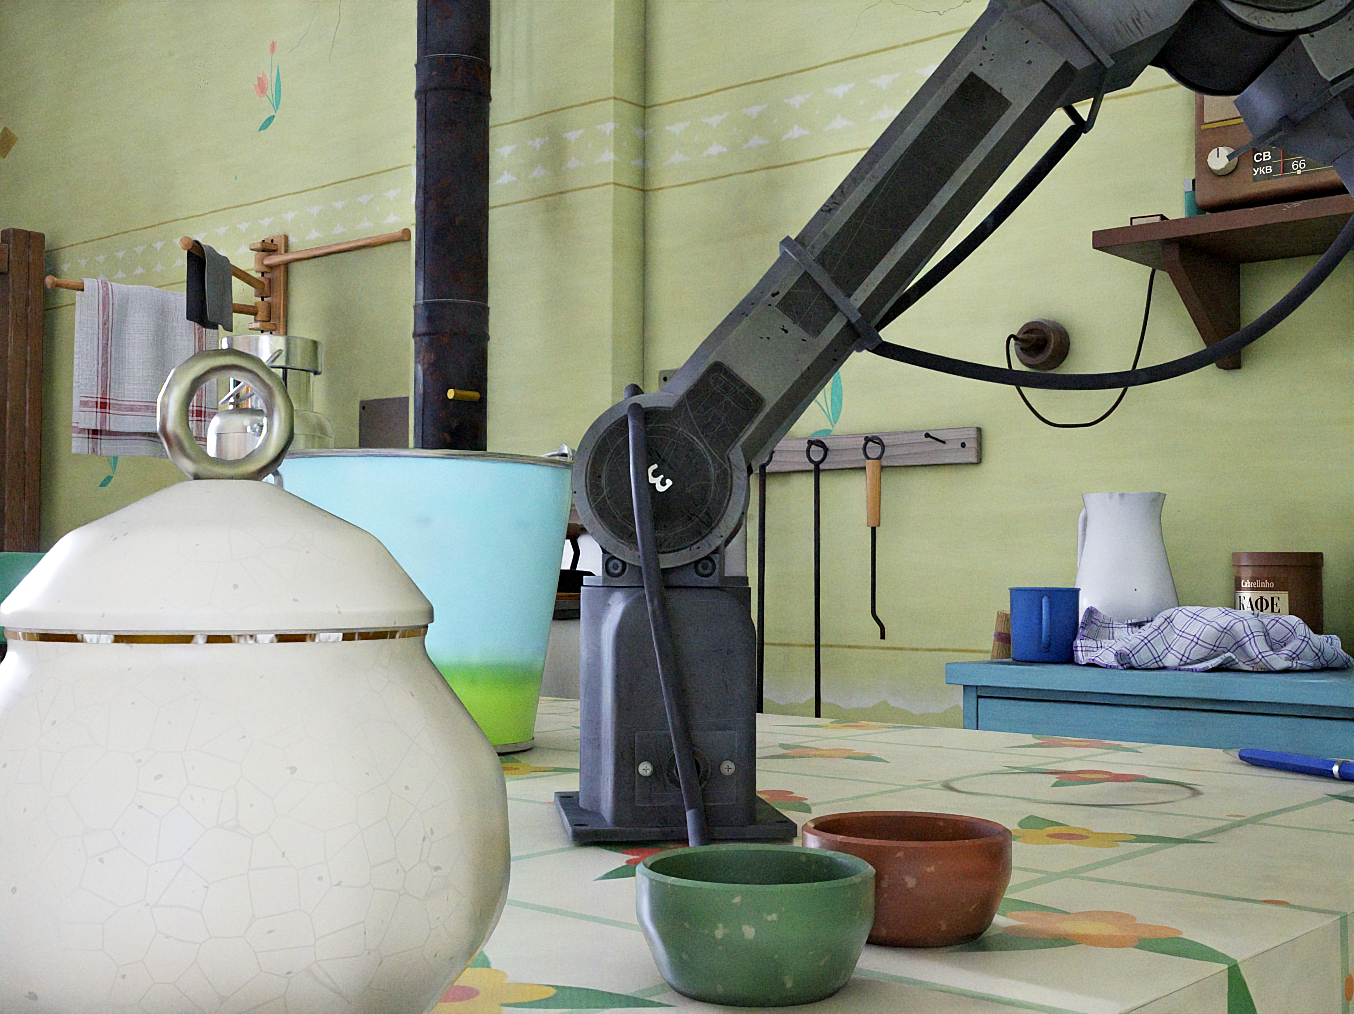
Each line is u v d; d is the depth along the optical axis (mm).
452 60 2666
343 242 3159
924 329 2344
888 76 2400
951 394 2311
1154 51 602
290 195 3345
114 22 3807
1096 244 1946
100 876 249
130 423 3098
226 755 256
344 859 258
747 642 564
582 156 2692
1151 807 651
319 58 3296
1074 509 2182
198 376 296
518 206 2787
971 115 590
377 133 3168
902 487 2359
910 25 2378
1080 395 2182
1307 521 1982
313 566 278
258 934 251
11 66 4117
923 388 2342
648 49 2712
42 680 268
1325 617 1965
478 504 796
